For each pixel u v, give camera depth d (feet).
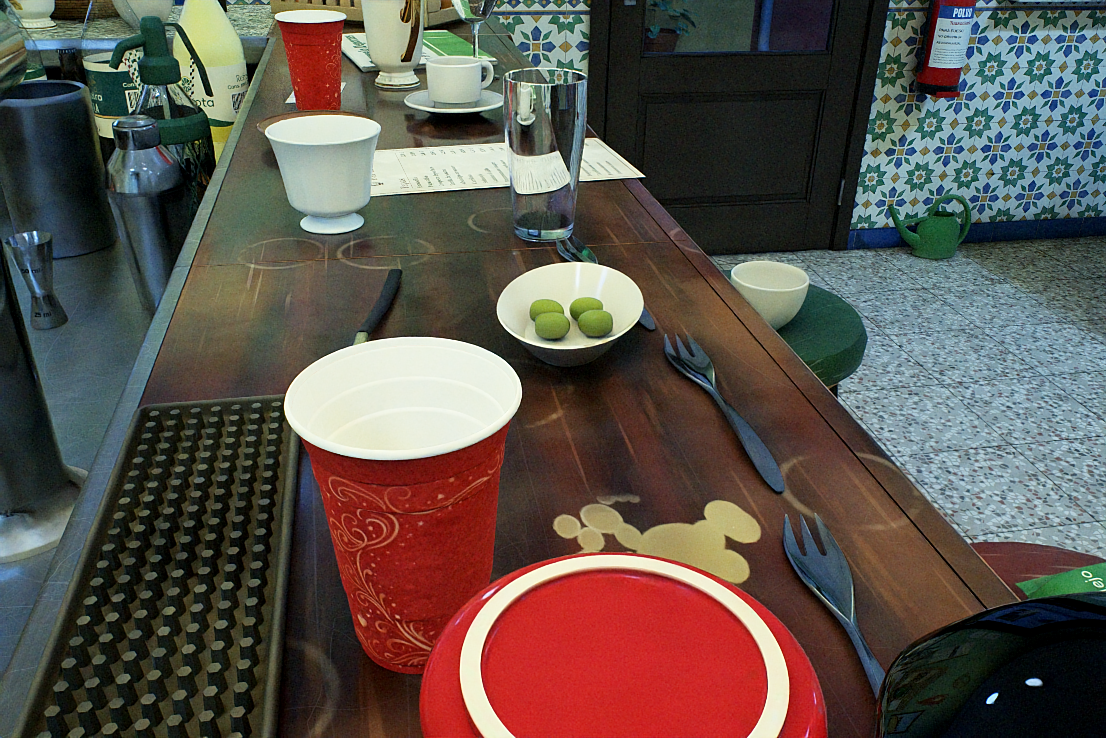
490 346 1.953
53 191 3.896
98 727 1.069
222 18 4.675
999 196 12.302
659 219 2.664
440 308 2.114
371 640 1.147
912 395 8.869
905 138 11.666
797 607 1.281
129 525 1.397
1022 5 11.147
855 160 11.622
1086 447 8.120
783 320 4.195
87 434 2.814
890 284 11.225
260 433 1.618
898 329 10.134
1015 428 8.377
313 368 1.108
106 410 2.937
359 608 1.129
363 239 2.488
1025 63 11.499
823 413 1.734
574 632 0.711
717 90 10.927
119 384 3.082
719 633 0.712
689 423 1.697
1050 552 2.949
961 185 12.120
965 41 10.657
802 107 11.235
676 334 1.965
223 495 1.414
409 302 2.140
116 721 1.062
